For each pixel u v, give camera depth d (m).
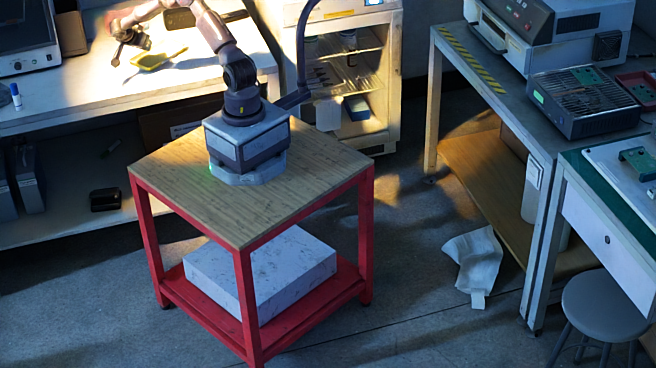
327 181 2.473
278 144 2.477
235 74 2.310
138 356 2.768
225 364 2.738
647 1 2.982
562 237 2.807
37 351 2.784
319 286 2.809
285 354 2.769
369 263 2.804
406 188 3.458
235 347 2.618
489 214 3.027
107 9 3.193
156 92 2.702
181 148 2.625
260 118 2.410
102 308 2.948
